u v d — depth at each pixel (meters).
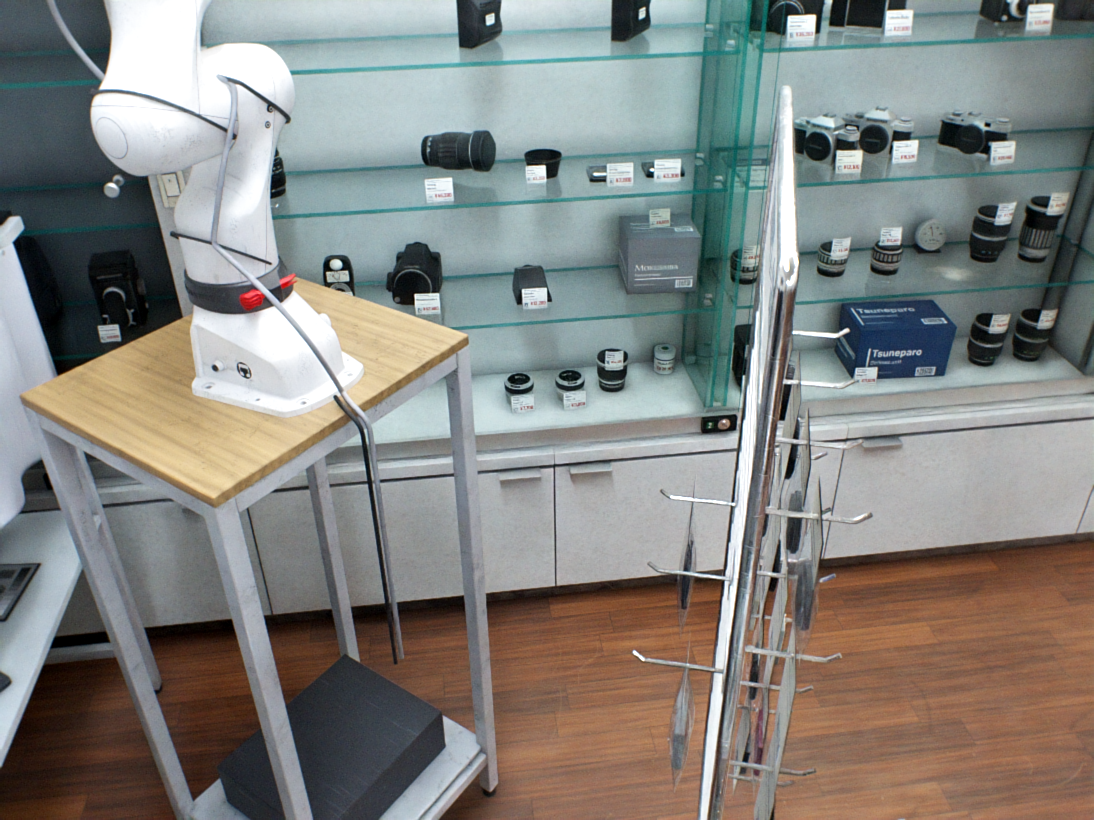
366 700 1.741
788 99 0.829
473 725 1.997
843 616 2.243
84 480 1.763
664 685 2.079
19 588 1.636
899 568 2.377
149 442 1.109
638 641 2.187
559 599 2.304
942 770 1.889
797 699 2.041
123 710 2.044
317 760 1.635
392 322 1.351
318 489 1.690
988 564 2.384
